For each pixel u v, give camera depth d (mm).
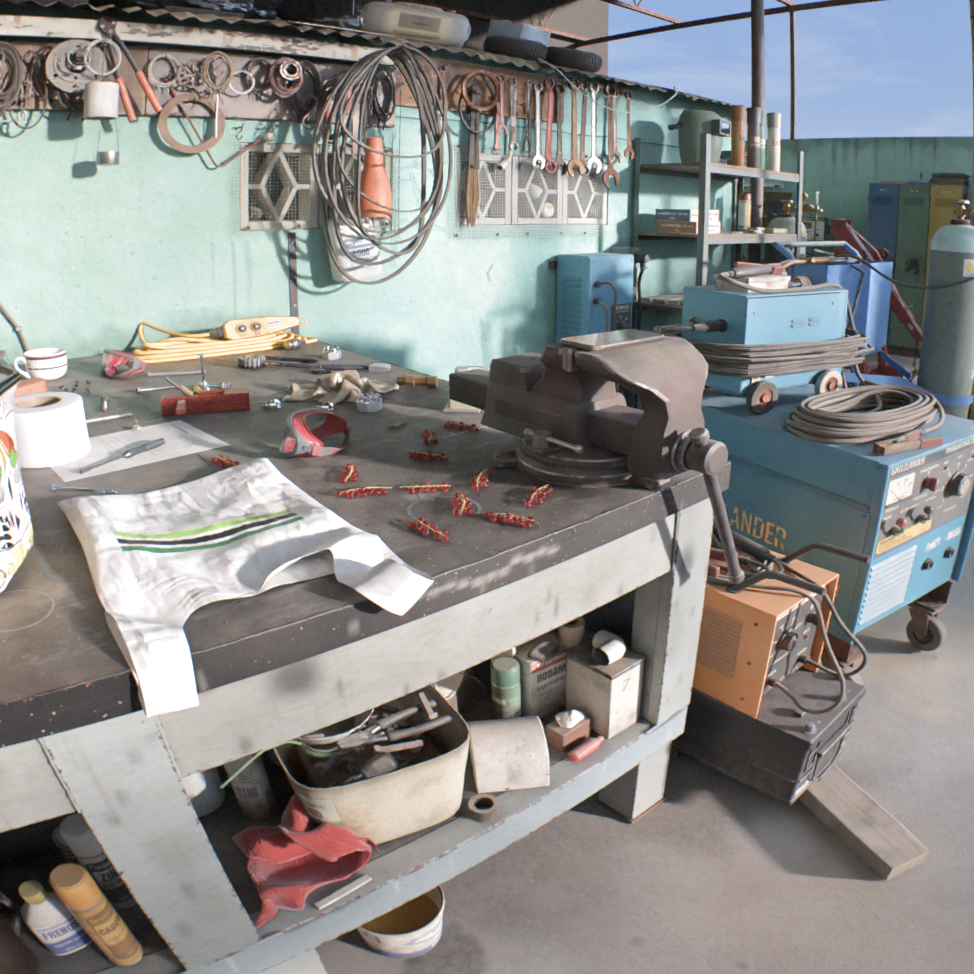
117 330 1918
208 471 1040
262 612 656
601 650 1177
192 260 2056
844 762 1392
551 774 1049
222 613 645
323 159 2066
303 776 956
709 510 1162
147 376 1635
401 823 861
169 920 547
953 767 1317
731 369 1804
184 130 1971
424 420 1371
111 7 1711
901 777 1312
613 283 3089
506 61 2650
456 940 906
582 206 3245
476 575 804
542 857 1135
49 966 500
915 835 1119
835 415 1646
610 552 1004
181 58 1899
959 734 1436
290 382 1637
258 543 785
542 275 3077
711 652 1330
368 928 875
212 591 660
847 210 7014
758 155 3520
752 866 1090
